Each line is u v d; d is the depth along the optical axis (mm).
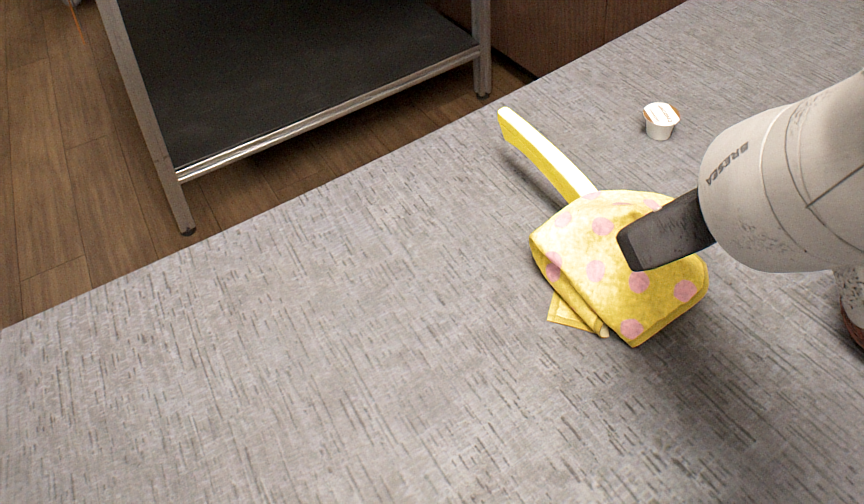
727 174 267
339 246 552
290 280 522
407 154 651
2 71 2487
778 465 354
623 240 331
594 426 390
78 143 2041
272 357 458
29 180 1890
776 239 241
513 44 2044
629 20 1556
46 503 371
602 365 428
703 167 292
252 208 1737
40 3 3031
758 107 655
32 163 1962
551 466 371
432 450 388
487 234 549
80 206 1779
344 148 1931
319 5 2260
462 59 1954
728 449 366
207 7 2322
